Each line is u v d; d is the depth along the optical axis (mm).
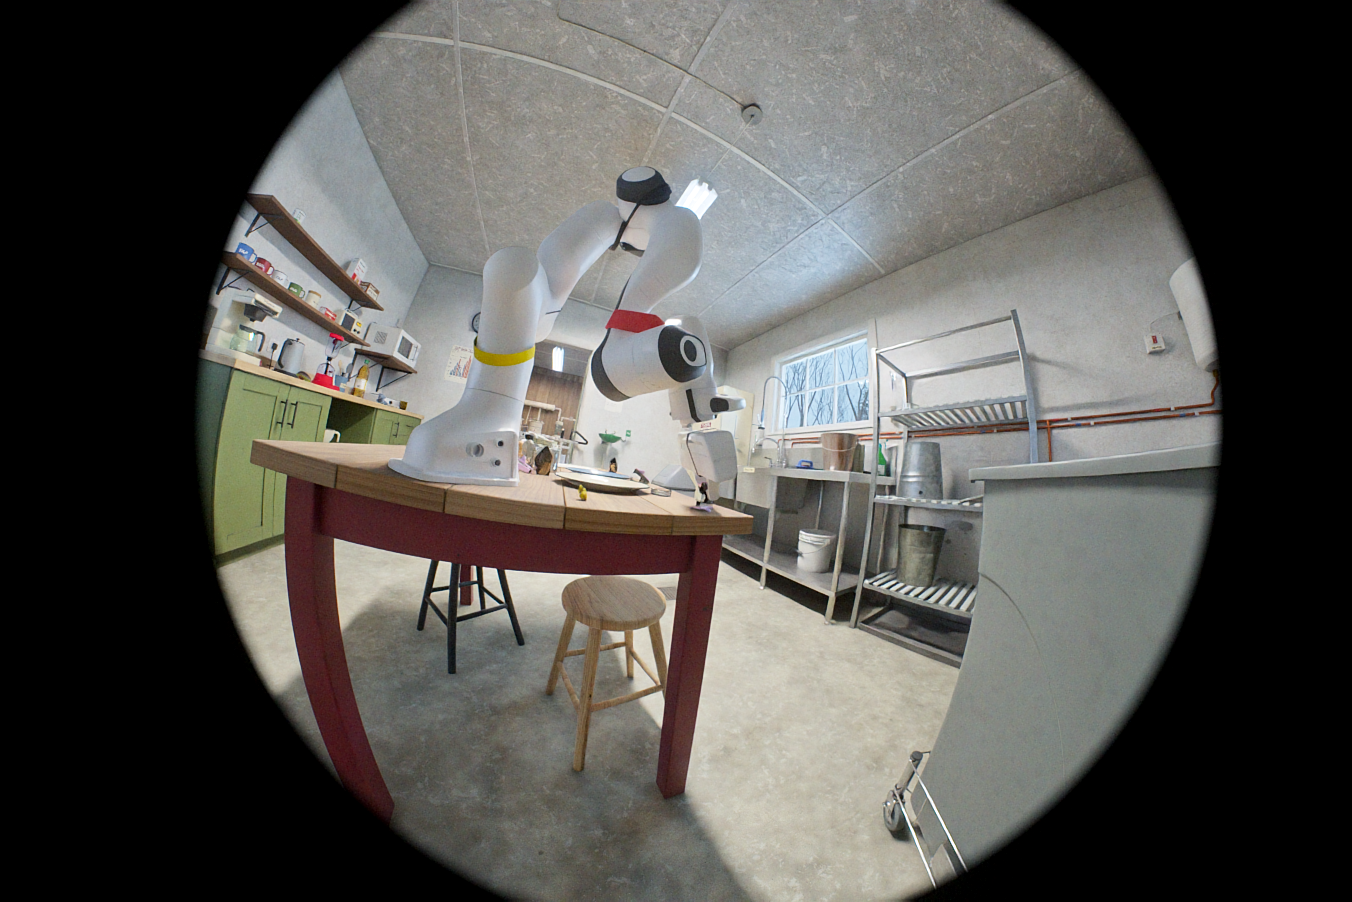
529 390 5716
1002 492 331
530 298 387
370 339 1495
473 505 272
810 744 537
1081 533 172
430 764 237
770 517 1931
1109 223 534
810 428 2618
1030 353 1050
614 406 3260
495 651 729
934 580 1230
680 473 2771
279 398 509
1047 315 951
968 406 1024
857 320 2245
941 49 429
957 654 858
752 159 1271
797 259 2085
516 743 405
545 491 406
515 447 404
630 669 806
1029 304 1043
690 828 283
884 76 645
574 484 552
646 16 531
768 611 1501
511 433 400
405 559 1051
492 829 170
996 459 1181
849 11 422
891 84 669
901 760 413
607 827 257
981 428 1287
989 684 235
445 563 1209
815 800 346
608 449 2957
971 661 296
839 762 455
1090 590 139
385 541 238
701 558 468
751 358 3599
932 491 1229
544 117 974
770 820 304
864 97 776
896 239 1612
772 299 2717
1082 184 573
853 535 1937
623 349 397
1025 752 117
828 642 1142
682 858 211
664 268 453
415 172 1075
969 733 220
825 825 273
